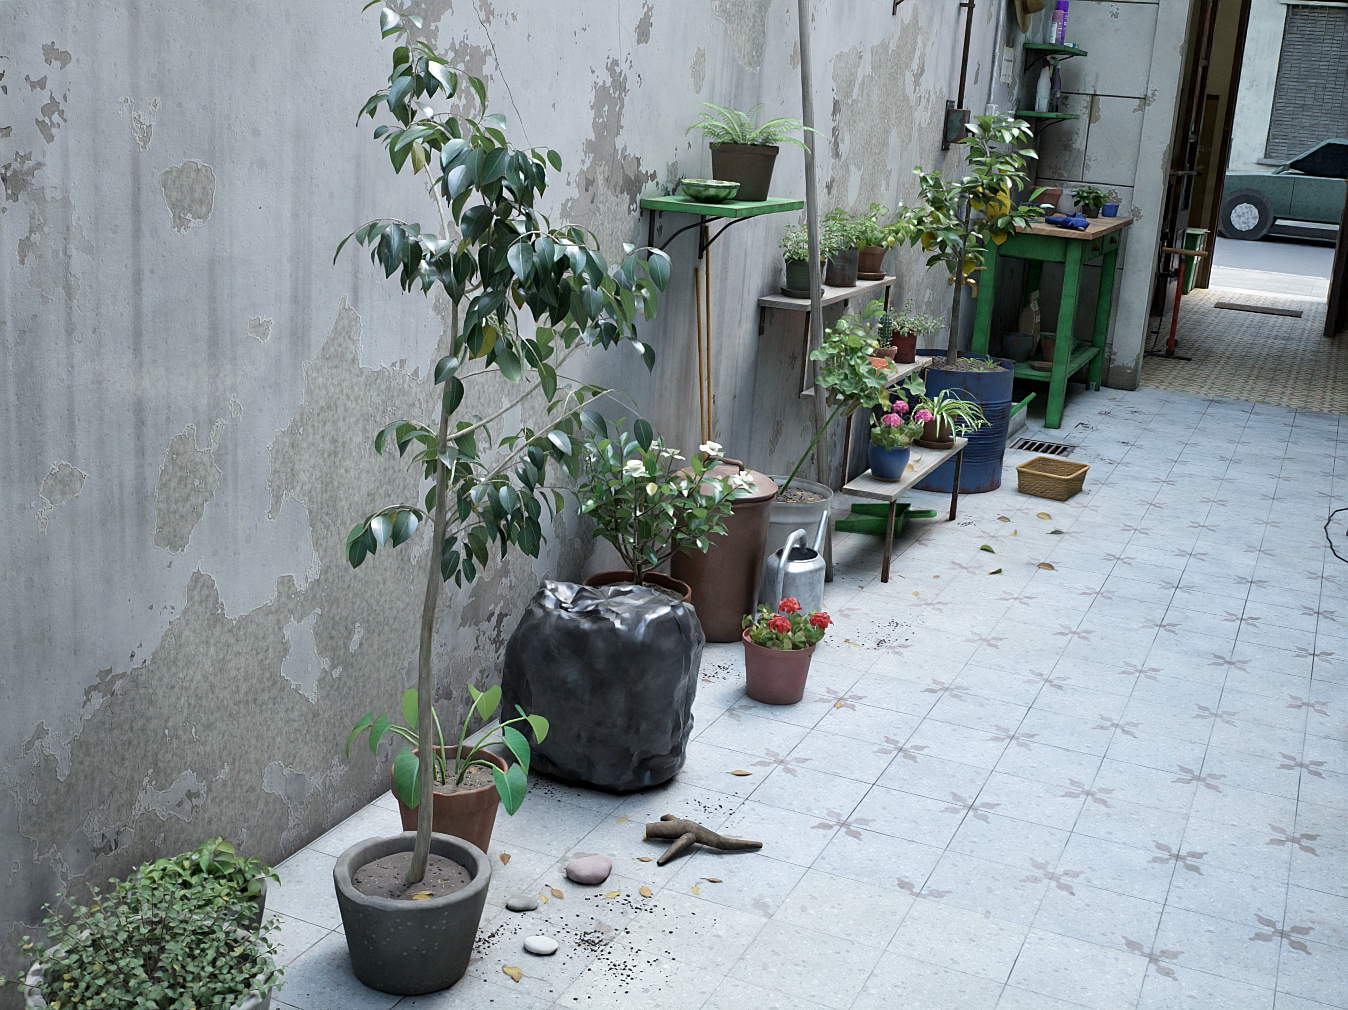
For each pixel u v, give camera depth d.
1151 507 5.500
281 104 2.327
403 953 2.265
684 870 2.736
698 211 3.491
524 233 1.815
